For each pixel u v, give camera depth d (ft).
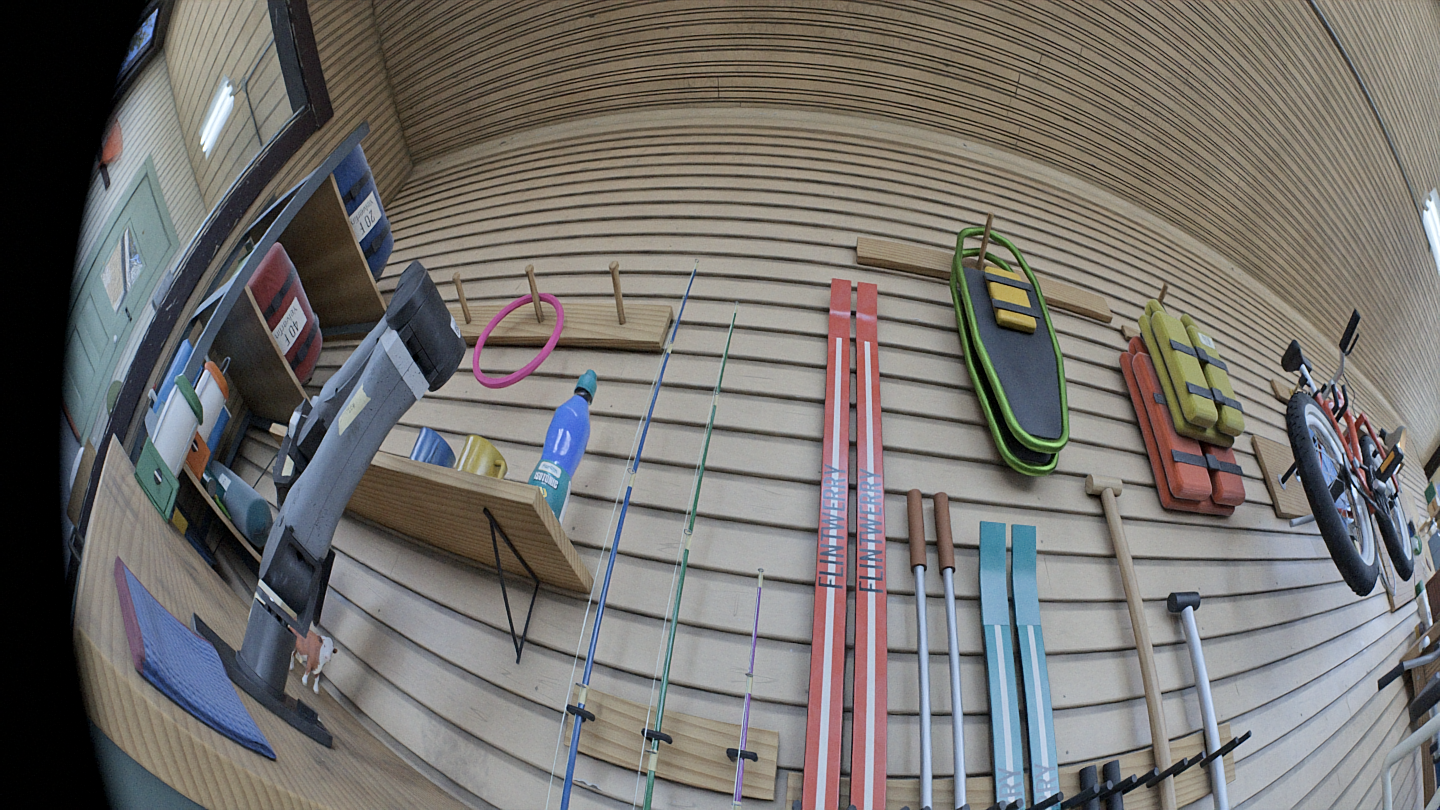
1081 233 4.075
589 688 1.693
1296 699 1.561
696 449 2.421
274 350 1.554
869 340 2.848
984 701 1.808
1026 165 4.687
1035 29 3.612
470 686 1.682
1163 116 3.710
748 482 2.351
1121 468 2.495
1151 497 2.402
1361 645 1.568
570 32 4.006
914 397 2.681
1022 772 1.542
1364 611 1.737
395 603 1.799
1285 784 1.296
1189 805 1.431
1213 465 2.190
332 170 1.810
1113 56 3.495
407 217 4.124
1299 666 1.672
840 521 2.129
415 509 1.695
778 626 1.967
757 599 1.748
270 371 1.720
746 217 3.598
